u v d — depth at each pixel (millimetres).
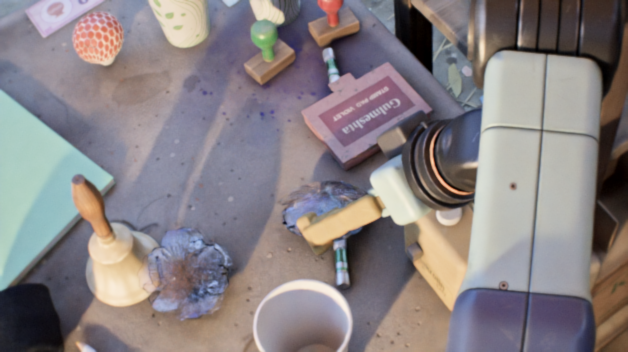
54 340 825
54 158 977
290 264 887
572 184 383
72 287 898
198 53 1050
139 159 976
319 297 766
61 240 930
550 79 393
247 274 886
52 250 925
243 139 975
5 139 1000
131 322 870
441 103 974
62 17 1109
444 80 2055
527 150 389
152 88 1029
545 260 379
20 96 1047
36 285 855
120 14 1101
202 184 950
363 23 1048
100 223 820
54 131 1011
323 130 949
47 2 1128
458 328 377
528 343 368
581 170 384
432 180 675
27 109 1034
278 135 973
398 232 894
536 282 377
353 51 1026
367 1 2214
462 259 753
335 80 983
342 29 1024
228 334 853
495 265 382
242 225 917
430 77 995
